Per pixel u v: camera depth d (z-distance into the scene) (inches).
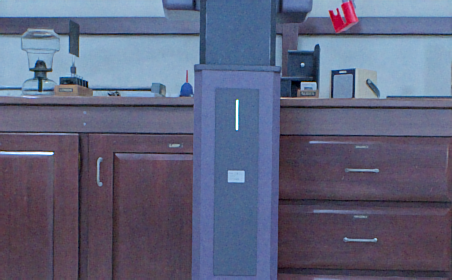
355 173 150.62
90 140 154.01
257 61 132.50
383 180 150.30
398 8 176.92
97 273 154.95
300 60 169.99
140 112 153.66
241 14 132.08
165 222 153.55
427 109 149.74
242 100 132.01
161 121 153.43
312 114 151.31
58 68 182.94
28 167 155.06
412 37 176.95
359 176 150.59
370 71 157.18
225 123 132.06
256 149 132.44
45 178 154.91
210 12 131.87
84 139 154.94
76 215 154.79
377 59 177.68
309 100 150.50
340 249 151.39
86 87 161.02
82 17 181.19
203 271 133.01
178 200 153.20
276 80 132.59
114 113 154.03
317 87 169.17
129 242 154.21
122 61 181.81
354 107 150.22
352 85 155.56
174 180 153.11
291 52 169.91
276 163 133.32
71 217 154.88
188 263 153.55
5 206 155.70
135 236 154.08
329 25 177.29
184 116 153.08
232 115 132.05
